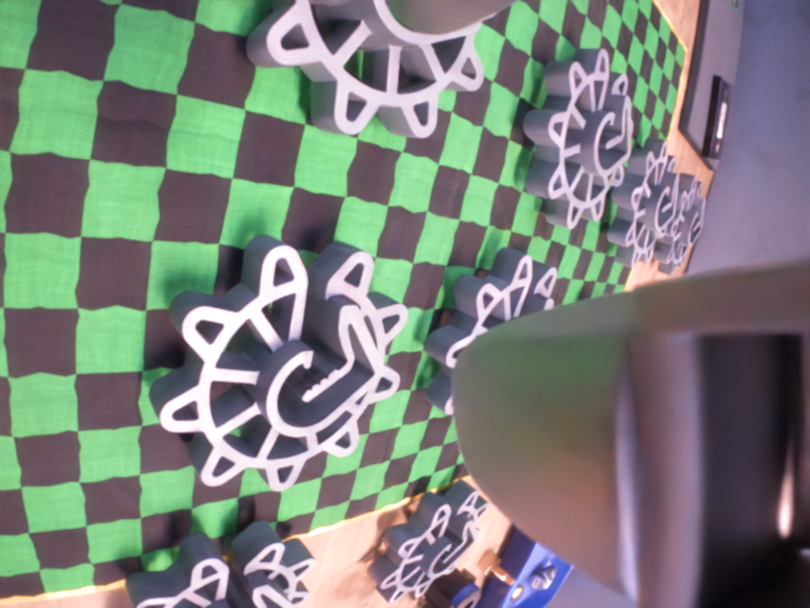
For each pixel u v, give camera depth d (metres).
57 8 0.093
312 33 0.118
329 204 0.169
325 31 0.142
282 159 0.152
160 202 0.132
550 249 0.277
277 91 0.141
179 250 0.141
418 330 0.226
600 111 0.215
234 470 0.157
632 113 0.291
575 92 0.201
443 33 0.055
